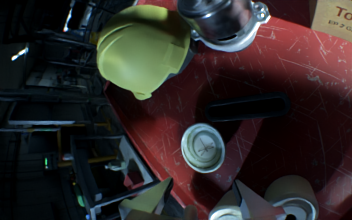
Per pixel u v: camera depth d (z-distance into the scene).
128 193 0.813
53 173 2.294
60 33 5.540
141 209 0.073
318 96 0.128
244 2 0.109
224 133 0.232
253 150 0.196
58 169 2.378
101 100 1.489
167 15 0.210
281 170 0.161
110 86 0.569
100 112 2.812
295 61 0.150
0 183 0.900
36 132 5.005
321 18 0.087
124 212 0.072
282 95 0.150
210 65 0.251
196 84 0.272
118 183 2.221
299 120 0.149
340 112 0.102
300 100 0.148
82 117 1.145
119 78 0.244
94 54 3.762
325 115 0.120
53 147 2.920
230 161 0.221
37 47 5.343
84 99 1.315
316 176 0.120
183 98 0.294
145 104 0.384
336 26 0.076
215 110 0.244
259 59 0.190
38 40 2.403
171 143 0.314
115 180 2.316
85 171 0.822
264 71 0.186
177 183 0.298
